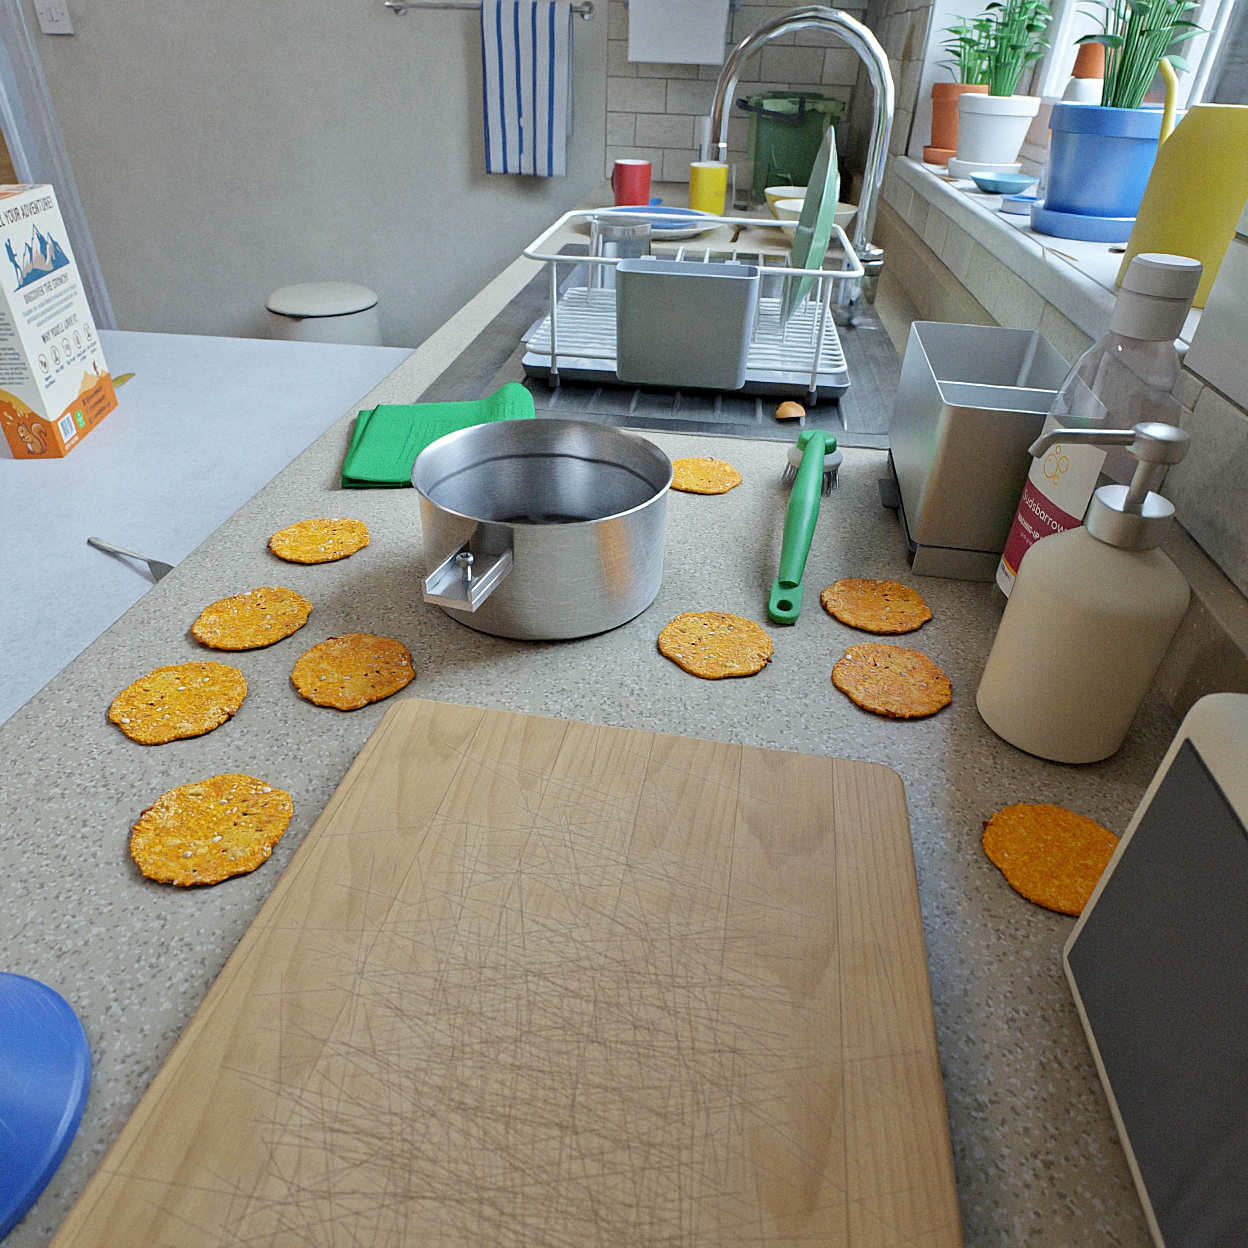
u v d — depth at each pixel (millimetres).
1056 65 1324
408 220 2394
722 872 341
